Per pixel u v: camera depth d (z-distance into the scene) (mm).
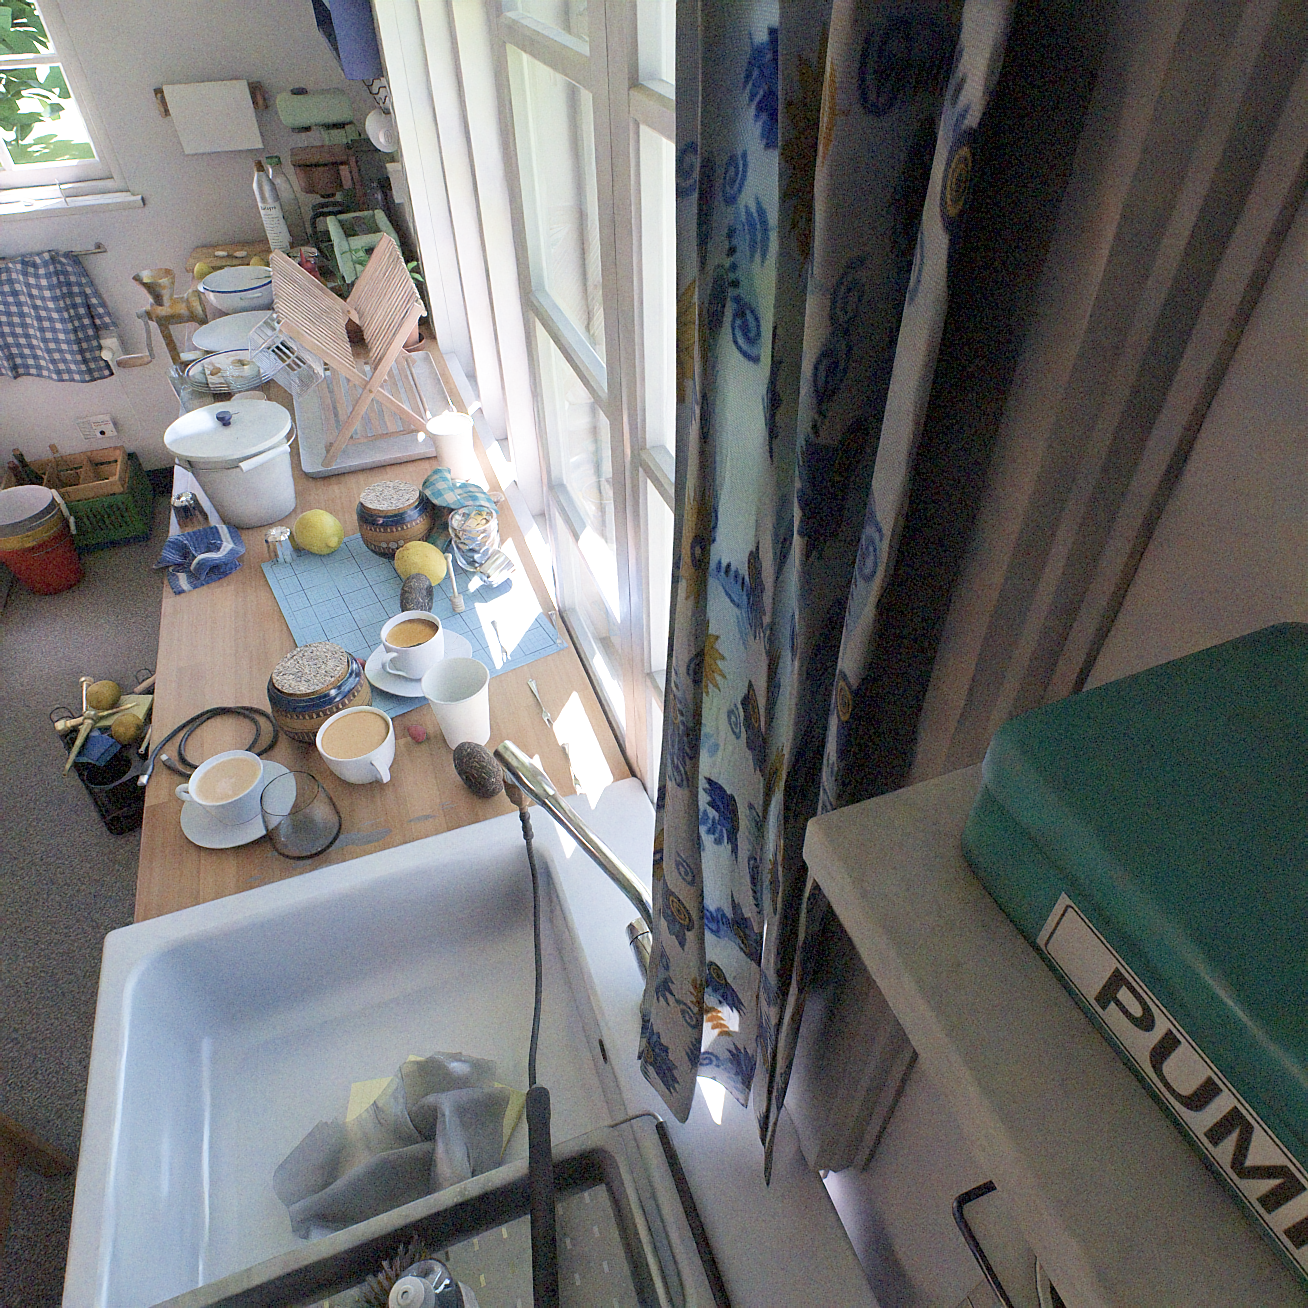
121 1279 757
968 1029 210
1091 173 252
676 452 498
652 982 795
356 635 1373
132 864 2045
